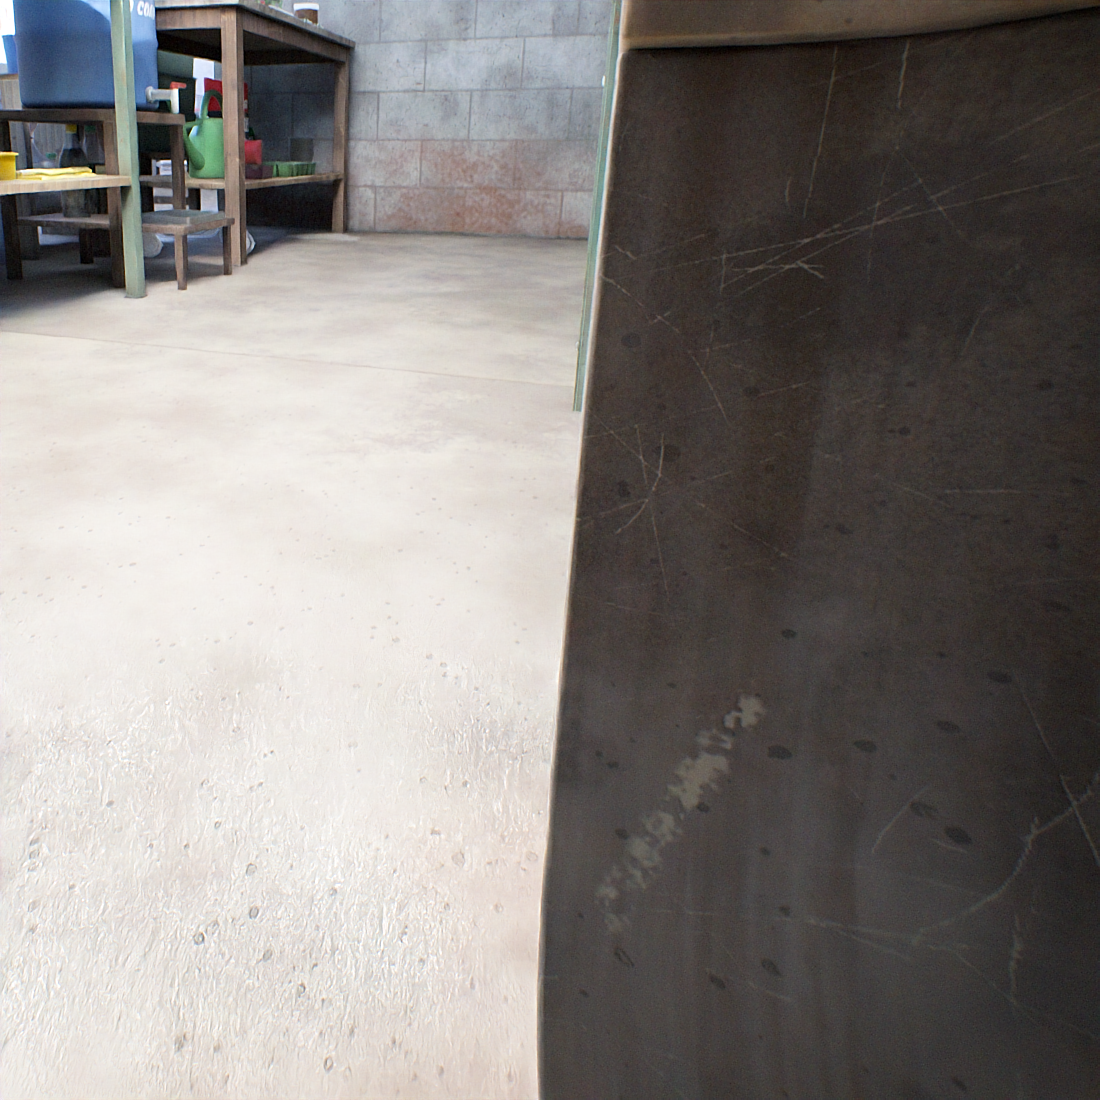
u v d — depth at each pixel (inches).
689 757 7.14
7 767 20.40
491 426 44.92
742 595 6.67
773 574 6.55
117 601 27.61
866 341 5.95
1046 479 5.84
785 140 5.82
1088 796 6.29
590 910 7.82
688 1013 7.72
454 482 37.42
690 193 6.09
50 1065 14.46
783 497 6.39
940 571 6.17
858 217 5.79
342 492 36.18
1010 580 6.06
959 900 6.73
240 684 23.47
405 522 33.42
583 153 131.10
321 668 24.20
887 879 6.85
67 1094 14.13
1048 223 5.51
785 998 7.38
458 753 20.97
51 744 21.15
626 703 7.21
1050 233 5.52
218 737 21.42
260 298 81.46
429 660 24.64
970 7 5.07
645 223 6.24
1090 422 5.70
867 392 6.03
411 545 31.53
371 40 137.77
